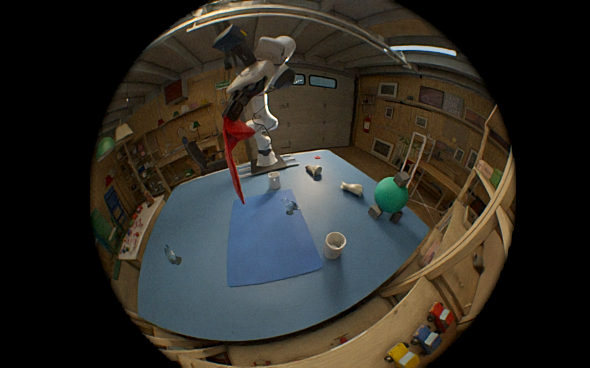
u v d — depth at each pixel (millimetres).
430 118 1298
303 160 1114
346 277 359
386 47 517
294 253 441
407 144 2067
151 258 278
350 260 410
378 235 486
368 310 369
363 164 2684
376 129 2785
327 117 2910
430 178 1738
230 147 230
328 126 3089
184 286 258
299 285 346
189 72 978
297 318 253
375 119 2678
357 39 816
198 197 713
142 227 532
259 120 767
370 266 379
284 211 618
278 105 2324
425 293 164
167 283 229
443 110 910
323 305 287
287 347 249
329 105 2704
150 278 191
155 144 1416
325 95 2496
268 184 816
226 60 1085
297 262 412
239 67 1465
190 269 328
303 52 1586
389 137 2495
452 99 606
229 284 320
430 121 1329
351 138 3574
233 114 192
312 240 487
